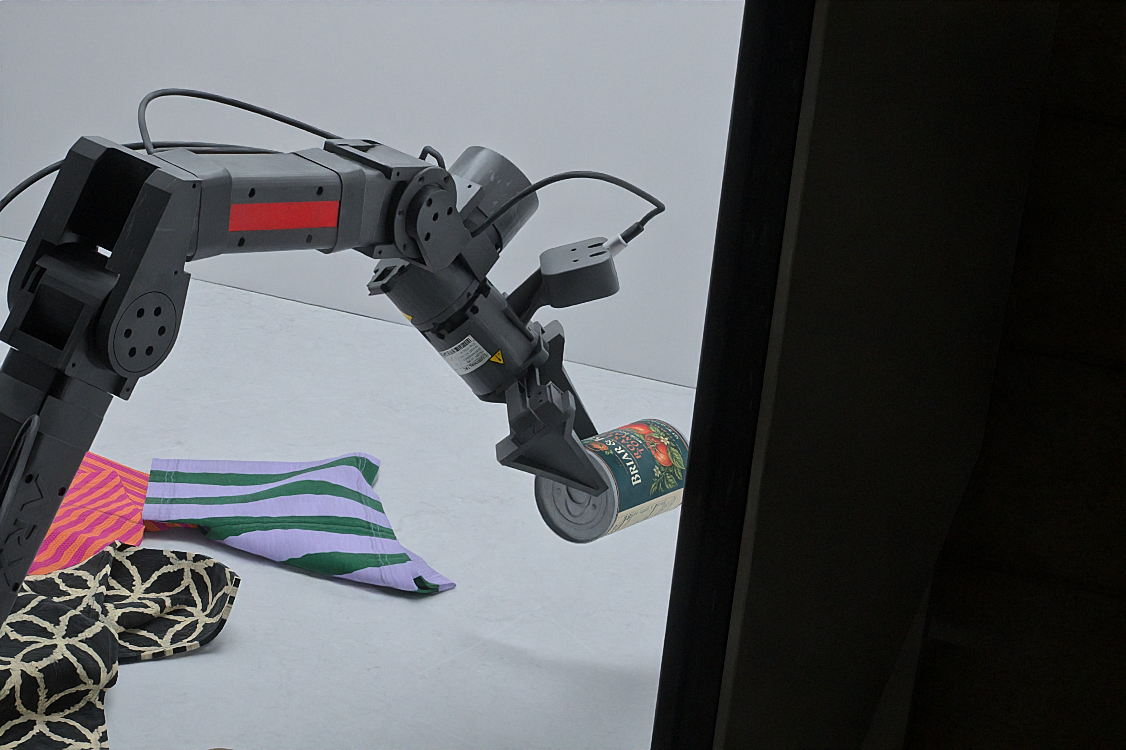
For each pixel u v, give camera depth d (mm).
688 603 1305
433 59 2354
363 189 1710
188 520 2080
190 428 2250
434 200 1754
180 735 1854
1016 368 2362
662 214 2347
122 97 2458
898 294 1596
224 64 2415
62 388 1566
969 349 2064
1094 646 2445
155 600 1974
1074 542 2411
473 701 1926
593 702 1939
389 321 2467
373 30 2360
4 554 1571
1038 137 2277
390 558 2059
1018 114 2045
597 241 1849
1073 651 2453
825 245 1299
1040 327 2342
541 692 1944
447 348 1834
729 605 1299
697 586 1308
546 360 1860
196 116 2444
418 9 2340
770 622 1387
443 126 2376
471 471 2229
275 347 2399
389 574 2040
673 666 1321
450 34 2340
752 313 1237
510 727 1901
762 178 1217
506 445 1822
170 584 2008
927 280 1717
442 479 2212
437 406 2327
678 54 2286
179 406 2283
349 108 2396
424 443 2265
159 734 1853
